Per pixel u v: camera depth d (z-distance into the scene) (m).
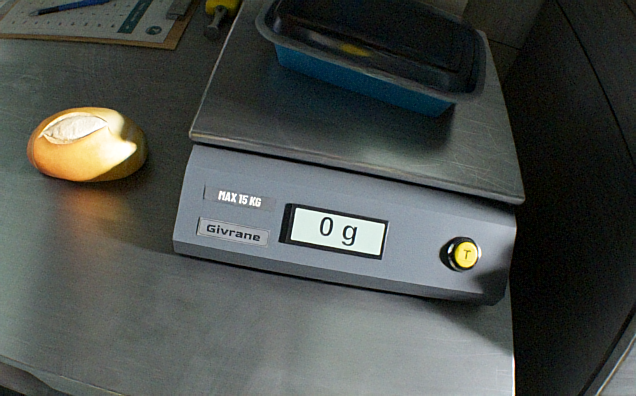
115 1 0.633
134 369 0.362
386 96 0.435
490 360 0.404
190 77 0.559
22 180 0.447
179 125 0.513
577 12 0.523
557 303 0.503
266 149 0.400
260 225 0.399
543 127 0.610
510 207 0.421
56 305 0.381
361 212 0.403
